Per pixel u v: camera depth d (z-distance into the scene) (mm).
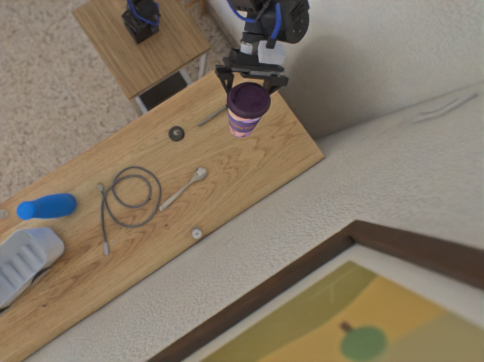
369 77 1081
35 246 972
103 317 836
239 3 531
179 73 1676
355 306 273
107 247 976
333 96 1330
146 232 990
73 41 1965
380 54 983
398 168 542
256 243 627
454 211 336
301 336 278
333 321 272
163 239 988
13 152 1882
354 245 370
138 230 991
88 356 612
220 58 1946
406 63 920
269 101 606
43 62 1950
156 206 993
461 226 309
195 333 375
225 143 1024
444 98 823
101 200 1004
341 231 395
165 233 990
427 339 213
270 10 505
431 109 728
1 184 1860
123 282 973
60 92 1926
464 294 231
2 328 959
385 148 707
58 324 959
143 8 981
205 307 487
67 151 1881
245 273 516
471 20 736
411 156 560
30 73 1943
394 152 640
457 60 800
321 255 372
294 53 1404
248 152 1019
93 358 583
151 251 983
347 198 556
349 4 978
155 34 1172
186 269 772
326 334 262
